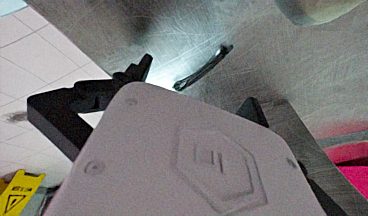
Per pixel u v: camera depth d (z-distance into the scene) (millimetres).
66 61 1400
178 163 71
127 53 182
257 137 104
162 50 184
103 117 80
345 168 454
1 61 1369
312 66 224
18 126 1857
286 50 202
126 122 78
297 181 91
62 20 156
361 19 190
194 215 59
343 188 200
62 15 153
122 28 164
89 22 158
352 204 194
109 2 149
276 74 226
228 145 91
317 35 194
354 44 209
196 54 192
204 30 174
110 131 73
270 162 92
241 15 168
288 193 82
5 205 2304
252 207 70
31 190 2467
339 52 214
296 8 125
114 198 55
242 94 245
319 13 121
